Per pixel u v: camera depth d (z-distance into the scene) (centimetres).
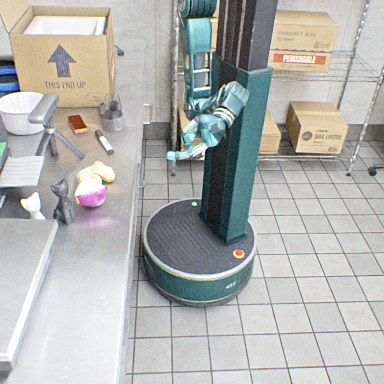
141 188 254.9
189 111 137.9
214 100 124.6
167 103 286.0
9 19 129.7
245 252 180.7
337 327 180.7
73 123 131.7
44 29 155.9
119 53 187.2
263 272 204.3
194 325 178.3
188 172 271.1
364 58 275.2
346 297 194.2
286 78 280.3
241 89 114.4
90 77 138.2
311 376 162.1
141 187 255.5
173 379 158.6
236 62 140.5
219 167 170.7
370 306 190.6
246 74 137.2
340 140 262.1
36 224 84.4
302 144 263.7
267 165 282.1
